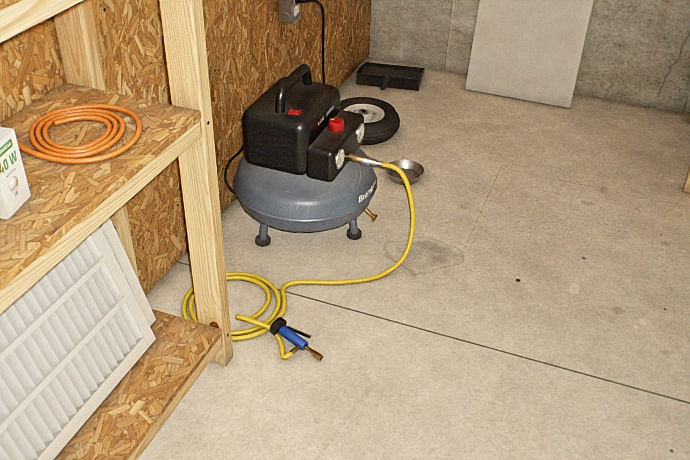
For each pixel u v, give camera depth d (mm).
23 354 1405
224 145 2214
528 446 1647
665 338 1923
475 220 2317
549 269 2135
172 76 1410
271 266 2120
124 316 1642
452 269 2126
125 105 1437
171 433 1656
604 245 2229
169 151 1364
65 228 1134
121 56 1666
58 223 1133
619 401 1754
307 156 2001
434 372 1814
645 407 1741
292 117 1969
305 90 2092
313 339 1895
